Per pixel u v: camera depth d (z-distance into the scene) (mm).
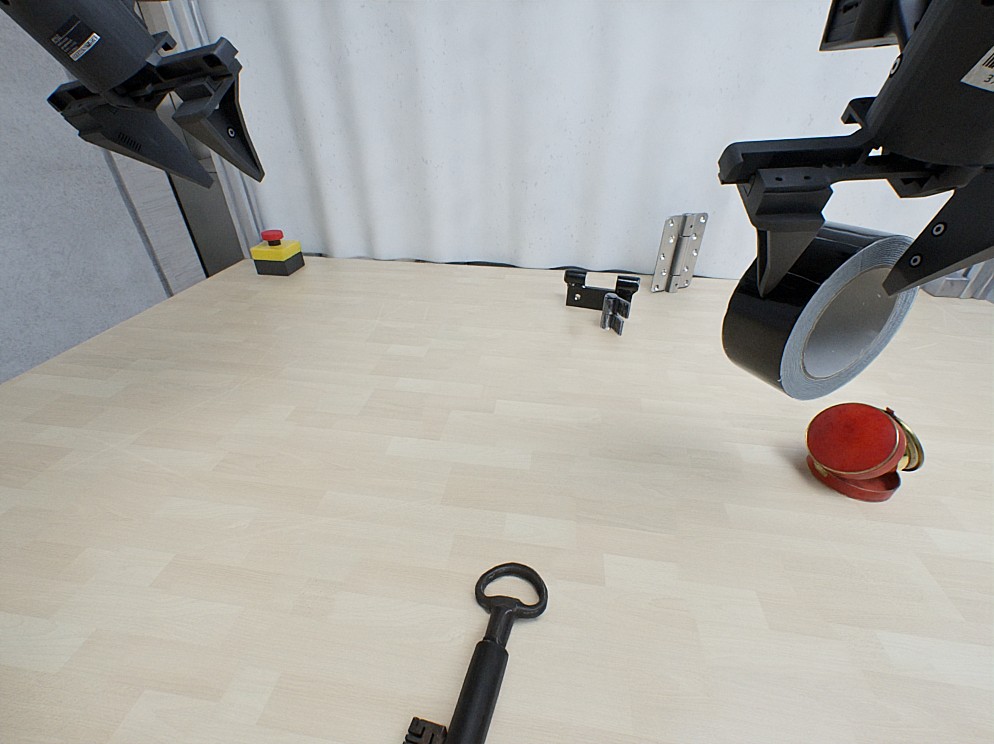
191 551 355
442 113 795
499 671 265
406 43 744
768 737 254
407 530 372
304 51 771
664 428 484
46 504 396
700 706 267
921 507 394
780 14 652
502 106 782
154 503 396
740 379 566
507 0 699
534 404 520
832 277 249
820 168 200
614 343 646
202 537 366
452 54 747
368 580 334
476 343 645
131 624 307
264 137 868
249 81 817
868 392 542
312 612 314
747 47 685
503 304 763
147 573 339
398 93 792
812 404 521
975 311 739
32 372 578
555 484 415
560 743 251
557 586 330
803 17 650
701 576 337
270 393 539
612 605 318
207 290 813
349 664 286
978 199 217
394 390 544
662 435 474
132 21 284
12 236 933
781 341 267
